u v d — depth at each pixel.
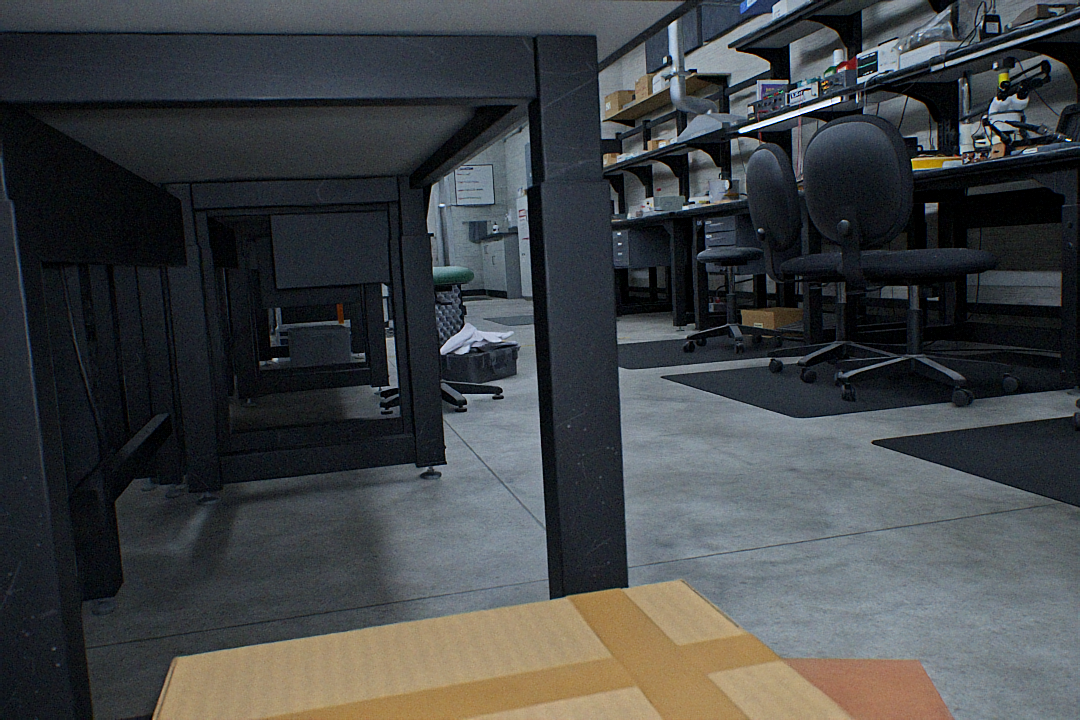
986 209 3.965
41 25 0.748
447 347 4.036
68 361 1.368
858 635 1.207
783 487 1.963
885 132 2.683
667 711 0.528
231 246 3.290
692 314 5.892
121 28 0.770
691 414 2.894
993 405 2.764
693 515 1.793
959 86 4.360
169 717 0.555
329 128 1.378
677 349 4.791
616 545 0.917
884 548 1.541
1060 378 2.882
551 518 0.927
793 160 5.872
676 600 0.696
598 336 0.890
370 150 1.664
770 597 1.354
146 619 1.404
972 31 3.759
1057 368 3.409
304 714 0.549
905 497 1.836
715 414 2.871
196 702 0.573
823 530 1.655
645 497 1.944
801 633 1.223
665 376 3.784
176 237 1.884
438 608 1.383
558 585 0.921
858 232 2.817
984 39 3.539
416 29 0.827
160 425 1.999
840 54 4.753
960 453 2.168
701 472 2.135
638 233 6.513
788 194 3.282
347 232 2.617
